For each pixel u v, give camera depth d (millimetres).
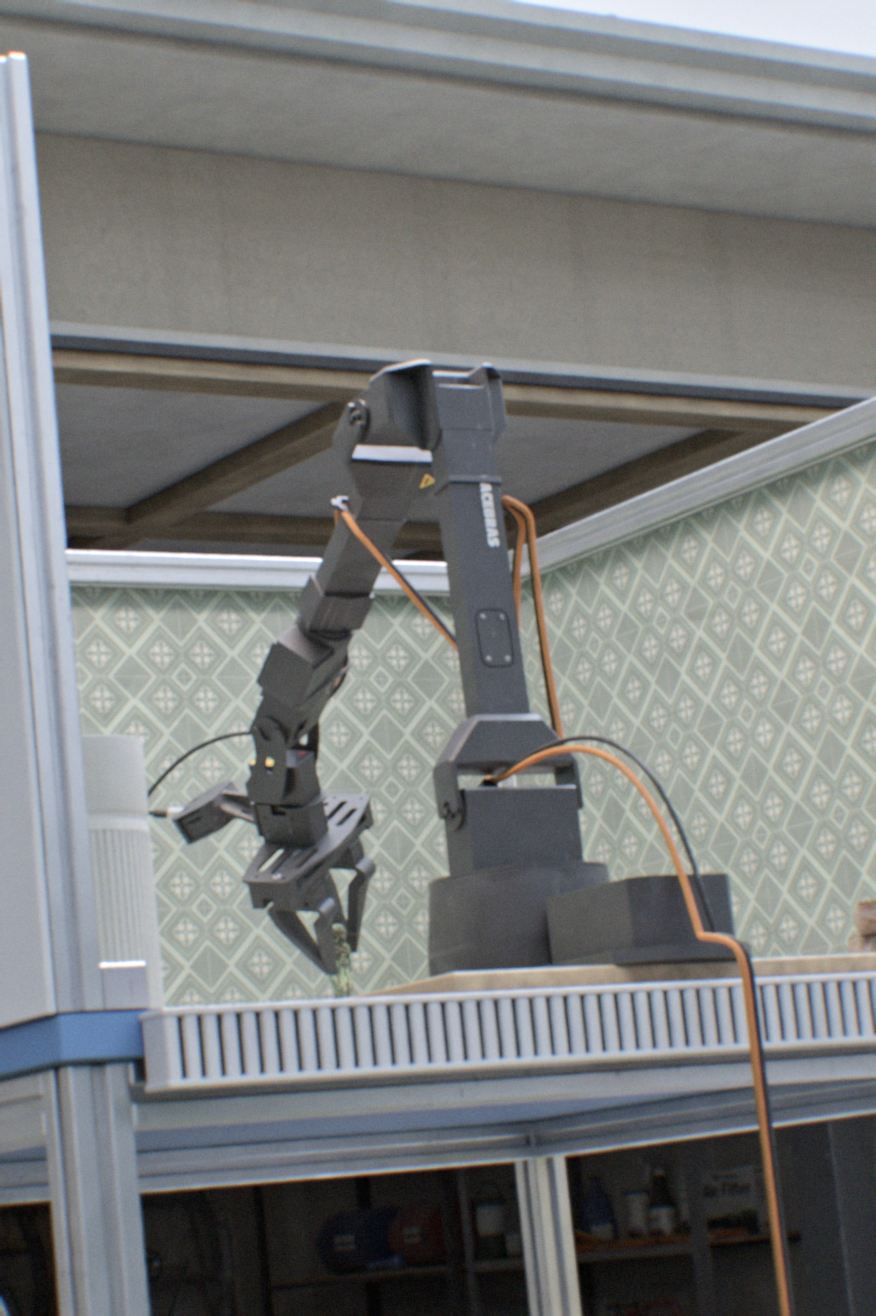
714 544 3208
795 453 3057
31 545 1877
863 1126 7569
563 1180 3387
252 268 6145
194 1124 1896
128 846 1996
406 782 3441
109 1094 1845
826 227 6977
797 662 3098
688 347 6696
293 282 6189
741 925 3165
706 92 6145
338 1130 3121
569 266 6567
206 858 3296
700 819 3222
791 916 3101
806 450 3044
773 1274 9835
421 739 3462
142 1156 3138
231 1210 12486
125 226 6009
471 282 6423
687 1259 10181
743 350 6777
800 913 3090
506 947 2167
